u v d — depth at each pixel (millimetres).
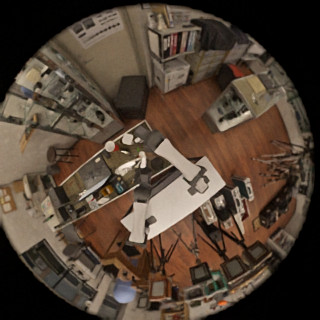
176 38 553
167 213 766
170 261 1771
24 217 998
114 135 1732
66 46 405
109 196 822
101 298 1054
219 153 1574
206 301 1008
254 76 606
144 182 444
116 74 1204
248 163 1520
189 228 1691
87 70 882
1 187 650
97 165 798
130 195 1762
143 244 353
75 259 1303
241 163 1537
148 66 1109
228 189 1162
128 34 644
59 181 1927
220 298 769
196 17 354
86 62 763
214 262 1676
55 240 1397
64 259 1263
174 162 350
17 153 804
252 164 1510
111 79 1245
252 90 633
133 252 1487
